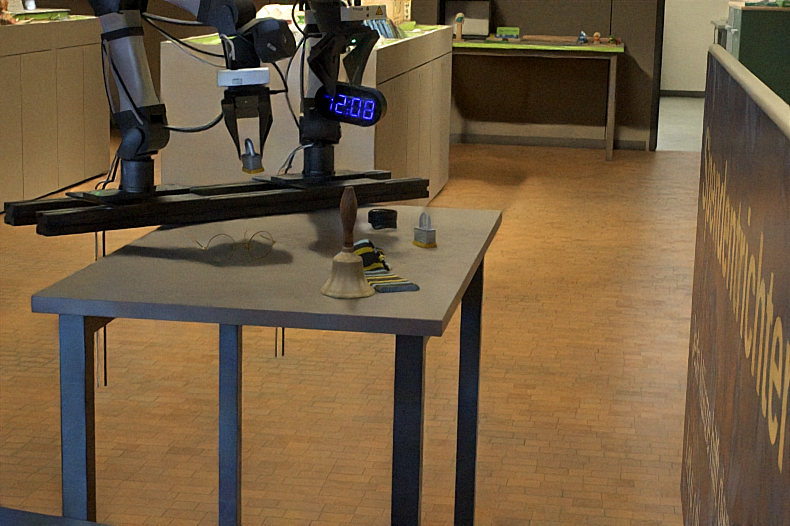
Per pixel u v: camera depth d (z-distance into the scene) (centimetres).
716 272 41.2
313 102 307.9
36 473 372.3
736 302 33.8
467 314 308.4
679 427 422.8
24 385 448.1
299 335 516.2
